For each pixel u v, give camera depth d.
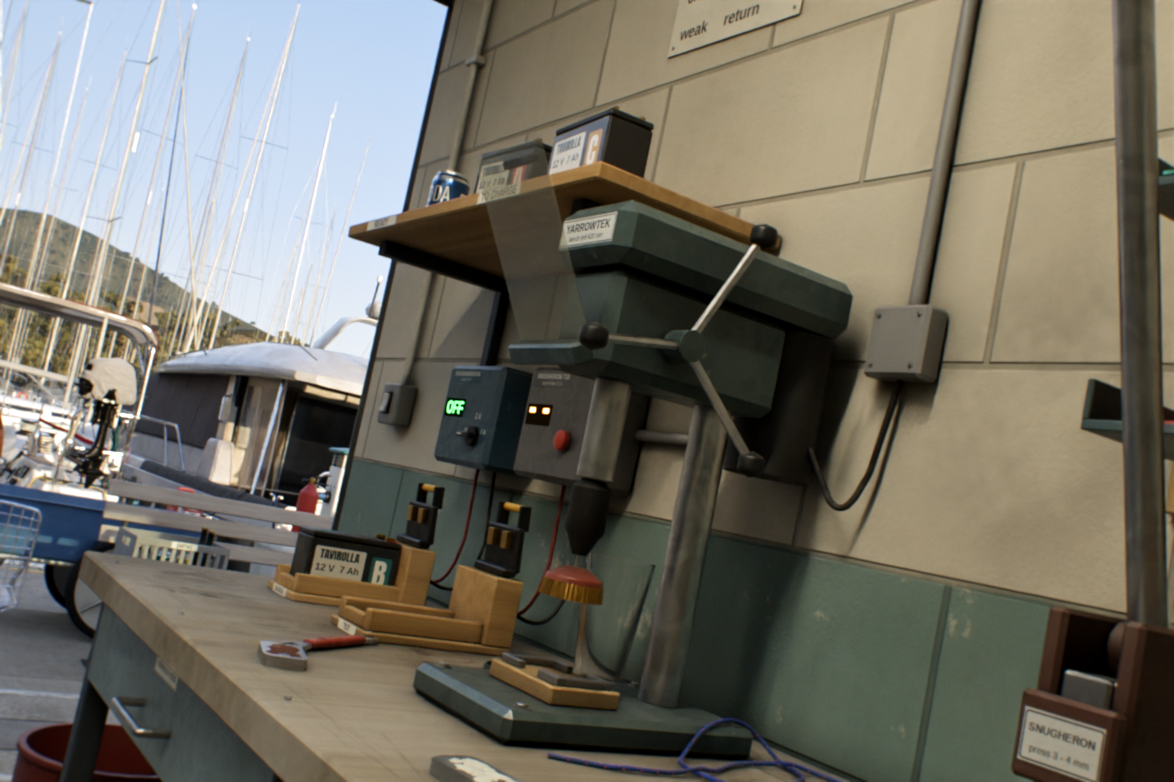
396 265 2.550
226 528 5.248
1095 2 1.152
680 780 1.024
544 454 1.652
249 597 1.619
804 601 1.301
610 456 1.162
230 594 1.610
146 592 1.471
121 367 9.271
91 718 1.724
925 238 1.244
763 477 1.315
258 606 1.551
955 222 1.240
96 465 9.307
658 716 1.146
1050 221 1.138
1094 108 1.125
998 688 1.072
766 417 1.266
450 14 2.672
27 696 4.243
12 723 3.862
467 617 1.583
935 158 1.257
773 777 1.121
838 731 1.219
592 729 1.064
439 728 1.033
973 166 1.236
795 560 1.327
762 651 1.339
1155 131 0.641
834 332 1.281
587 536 1.154
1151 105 0.638
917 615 1.167
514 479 1.906
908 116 1.334
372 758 0.881
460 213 1.622
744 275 1.193
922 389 1.227
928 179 1.286
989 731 1.070
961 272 1.218
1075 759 0.620
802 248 1.437
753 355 1.224
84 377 9.118
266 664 1.154
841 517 1.282
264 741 0.969
